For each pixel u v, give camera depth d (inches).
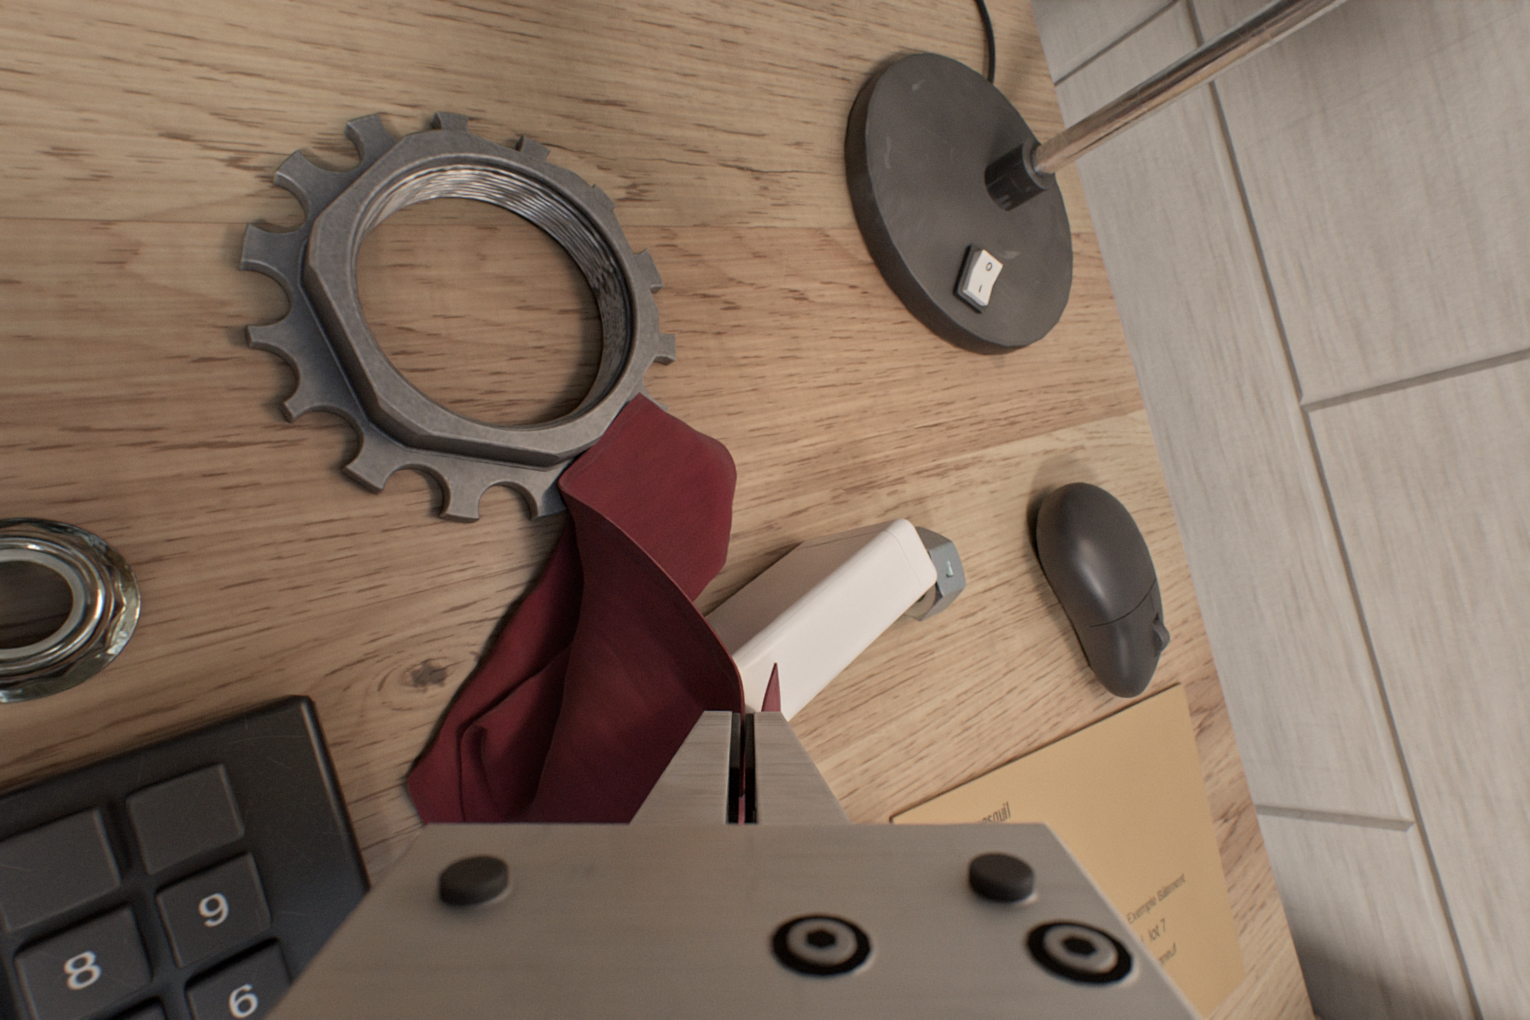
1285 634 19.78
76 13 8.16
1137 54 19.65
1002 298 15.25
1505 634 16.57
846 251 14.12
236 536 8.19
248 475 8.34
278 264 8.59
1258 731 20.75
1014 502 15.68
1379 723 18.67
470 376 9.89
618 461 10.38
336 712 8.45
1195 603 19.07
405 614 9.01
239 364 8.46
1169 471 21.17
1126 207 20.61
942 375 15.06
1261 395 19.11
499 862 2.93
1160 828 16.55
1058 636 15.80
